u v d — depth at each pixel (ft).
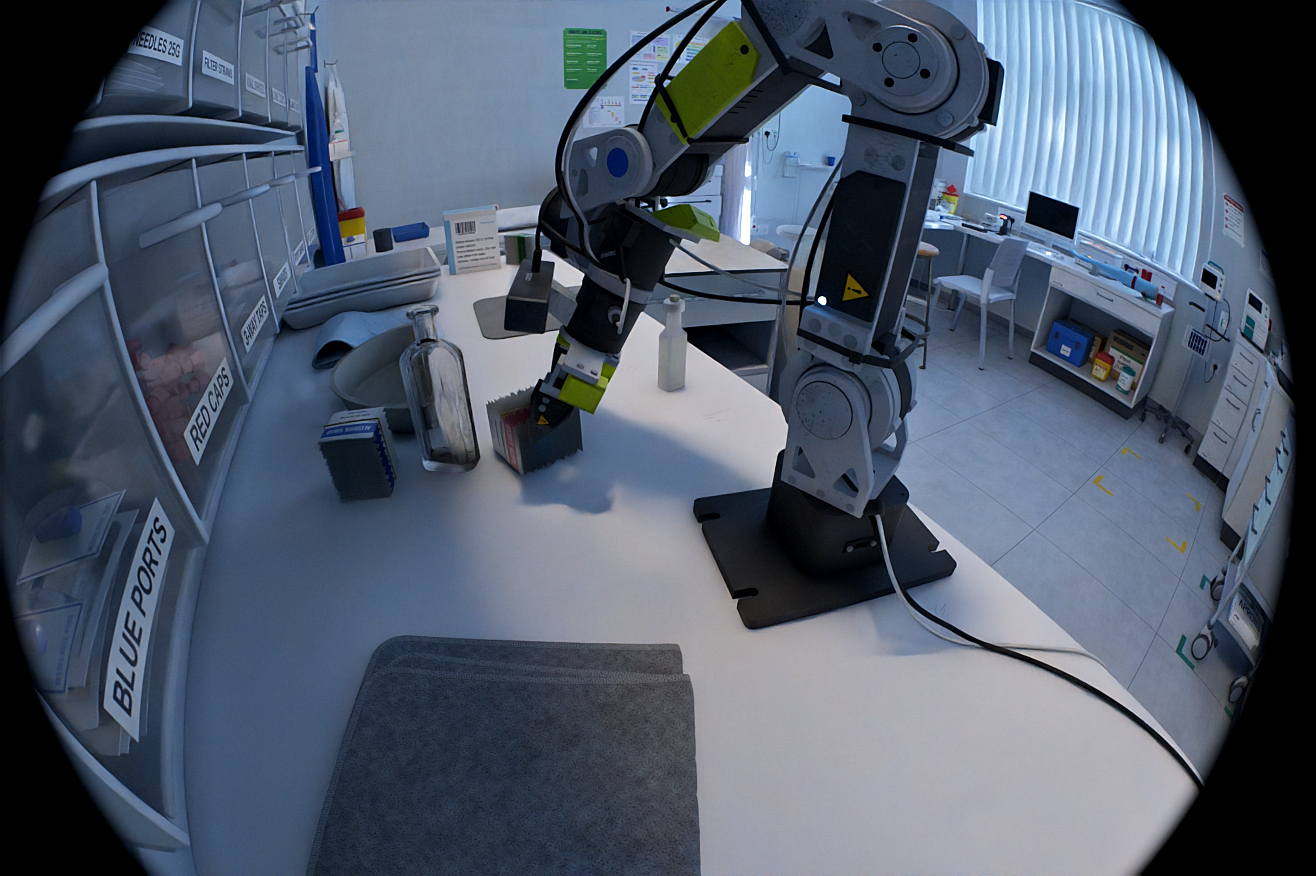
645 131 1.025
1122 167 7.433
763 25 0.709
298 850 0.607
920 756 0.802
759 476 1.529
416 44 7.568
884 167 0.745
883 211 0.772
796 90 0.911
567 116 9.721
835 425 0.987
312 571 1.168
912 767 0.786
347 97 7.536
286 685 0.892
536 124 9.542
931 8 0.546
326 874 0.567
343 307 2.673
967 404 8.147
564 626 1.082
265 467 1.529
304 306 2.528
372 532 1.300
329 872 0.572
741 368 4.386
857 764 0.806
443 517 1.361
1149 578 4.563
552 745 0.829
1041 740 0.775
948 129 0.641
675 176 1.101
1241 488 4.364
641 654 1.011
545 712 0.883
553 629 1.075
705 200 10.219
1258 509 3.058
